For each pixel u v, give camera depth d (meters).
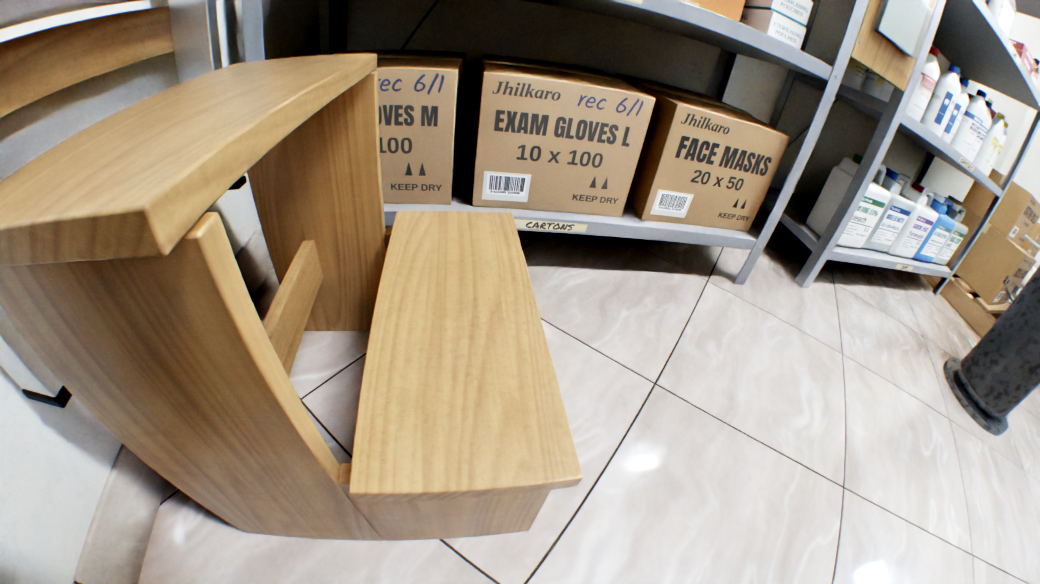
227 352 0.137
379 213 0.476
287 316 0.388
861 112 1.056
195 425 0.169
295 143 0.386
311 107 0.205
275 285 0.656
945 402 0.664
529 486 0.252
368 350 0.318
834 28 0.847
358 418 0.266
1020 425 0.607
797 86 0.992
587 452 0.506
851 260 0.928
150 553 0.252
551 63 0.810
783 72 0.959
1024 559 0.288
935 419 0.614
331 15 0.698
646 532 0.421
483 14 0.802
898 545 0.385
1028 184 1.088
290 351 0.392
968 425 0.603
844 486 0.482
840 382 0.681
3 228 0.054
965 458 0.520
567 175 0.695
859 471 0.505
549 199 0.726
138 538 0.245
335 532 0.329
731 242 0.821
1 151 0.107
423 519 0.319
